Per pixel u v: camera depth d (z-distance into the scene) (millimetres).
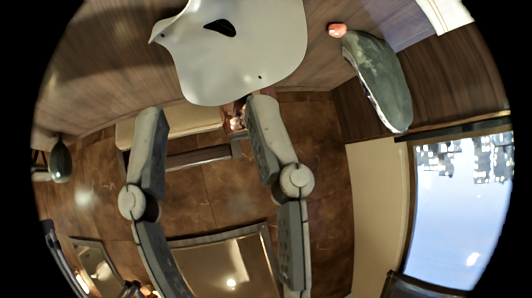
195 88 173
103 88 115
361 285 916
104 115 176
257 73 167
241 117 214
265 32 125
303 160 933
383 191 778
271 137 58
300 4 89
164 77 177
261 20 113
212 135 783
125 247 536
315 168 956
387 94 149
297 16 103
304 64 246
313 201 938
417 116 499
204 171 758
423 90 429
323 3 104
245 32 126
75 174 418
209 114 388
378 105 165
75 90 68
